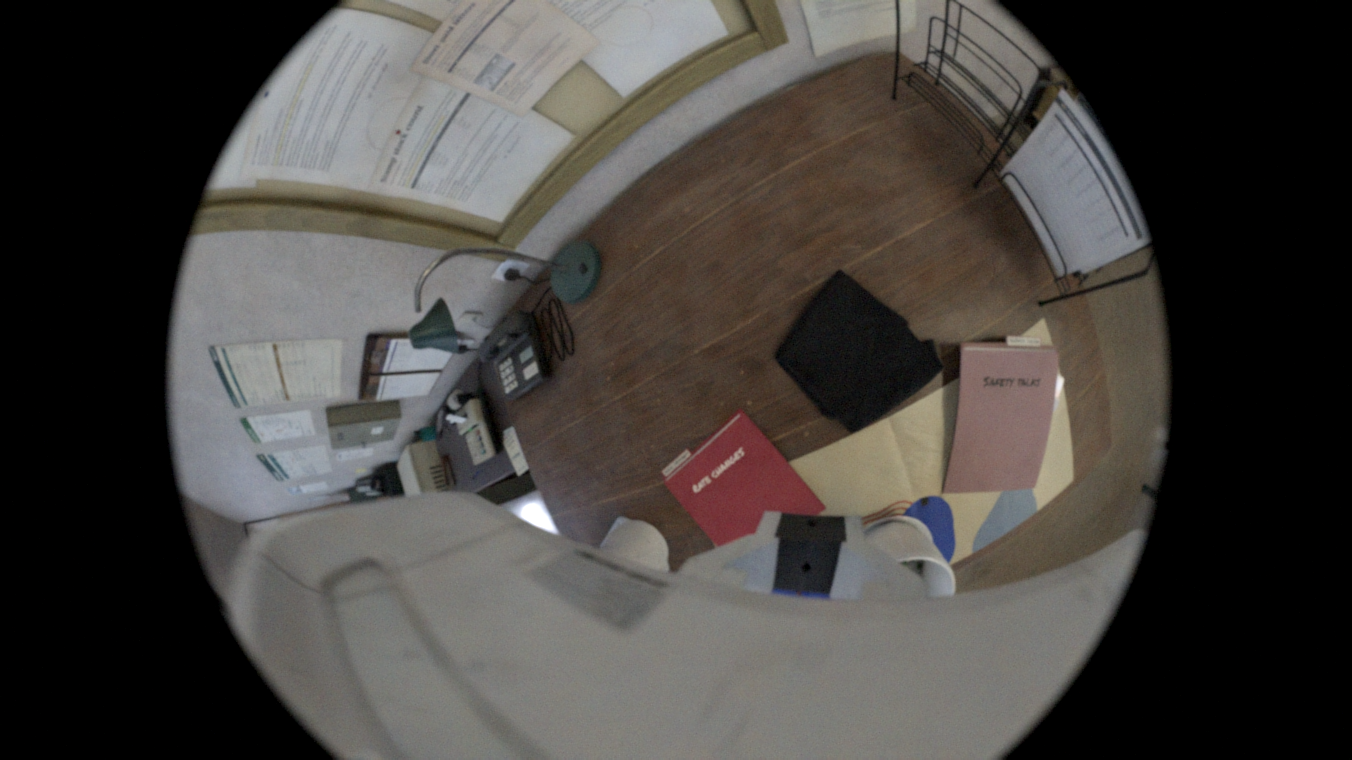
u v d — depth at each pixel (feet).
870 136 1.308
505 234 1.964
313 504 4.686
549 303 2.621
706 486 2.019
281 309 0.972
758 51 1.111
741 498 1.906
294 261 0.847
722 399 1.960
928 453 1.362
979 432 1.129
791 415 1.762
